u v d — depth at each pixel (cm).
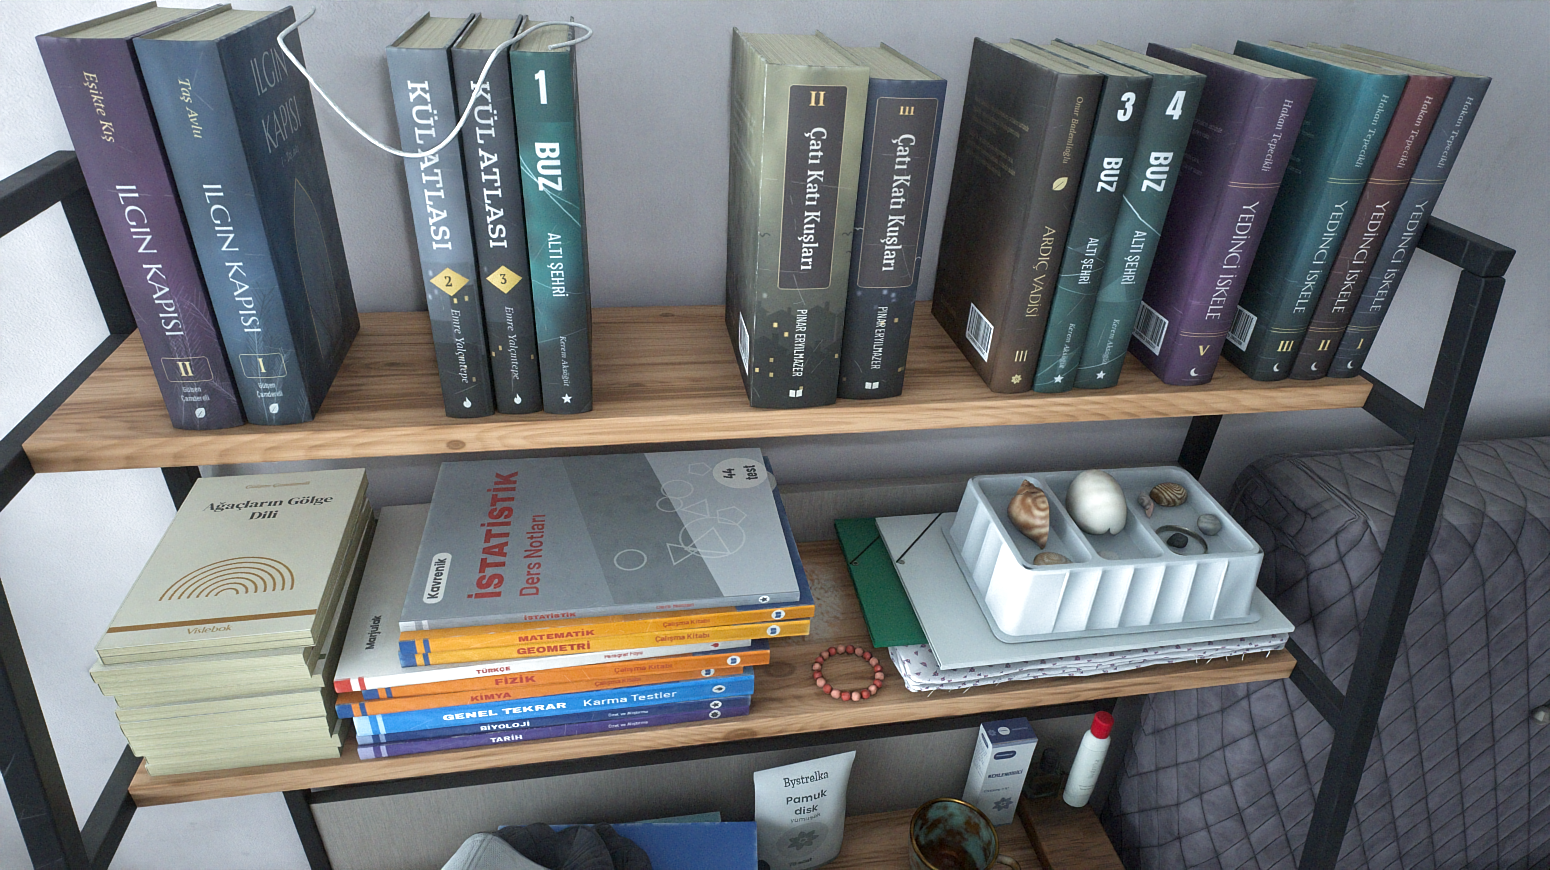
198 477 76.5
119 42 44.9
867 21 68.9
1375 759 99.9
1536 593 89.5
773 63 50.8
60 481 76.7
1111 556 77.4
